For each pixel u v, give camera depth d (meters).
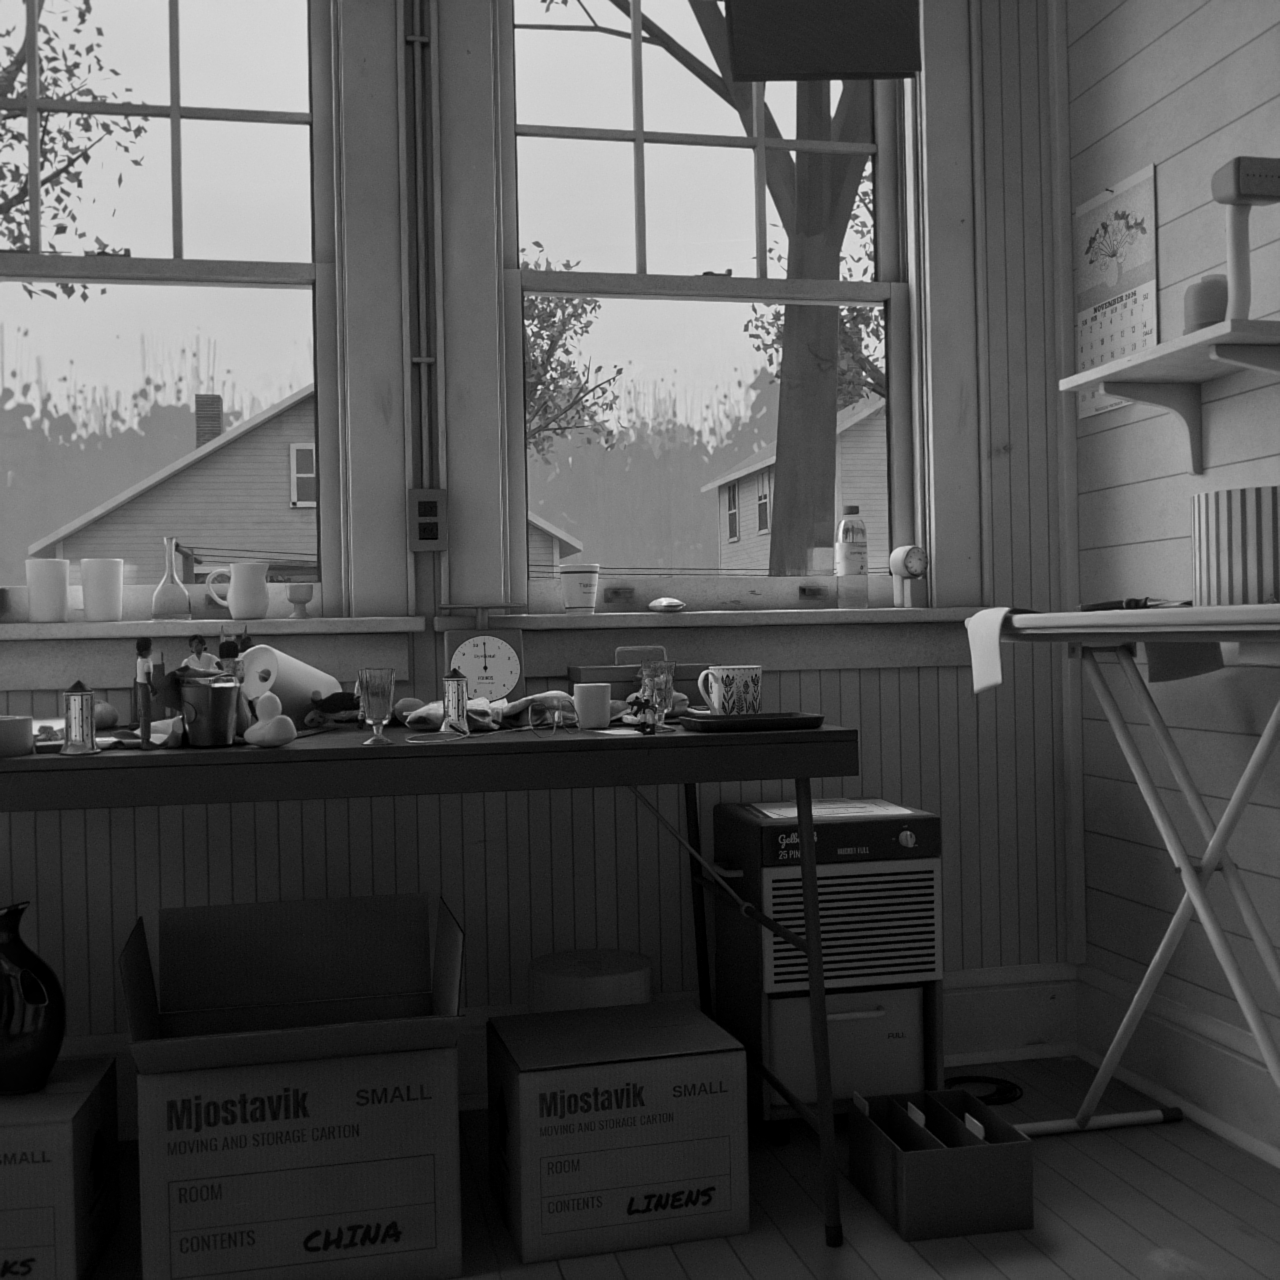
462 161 2.655
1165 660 2.482
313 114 2.710
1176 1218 2.087
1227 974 1.968
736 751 1.960
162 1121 1.848
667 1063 2.036
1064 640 2.310
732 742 1.959
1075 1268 1.931
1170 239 2.569
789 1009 2.430
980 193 2.865
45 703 2.517
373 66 2.620
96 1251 1.992
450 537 2.650
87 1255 1.940
